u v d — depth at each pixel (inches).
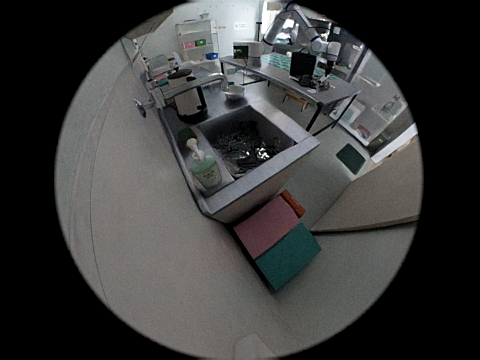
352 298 9.42
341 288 12.40
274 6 55.72
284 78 39.16
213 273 5.48
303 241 25.59
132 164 4.14
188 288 3.03
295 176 53.54
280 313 13.18
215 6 53.15
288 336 7.01
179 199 7.85
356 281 11.38
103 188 2.18
